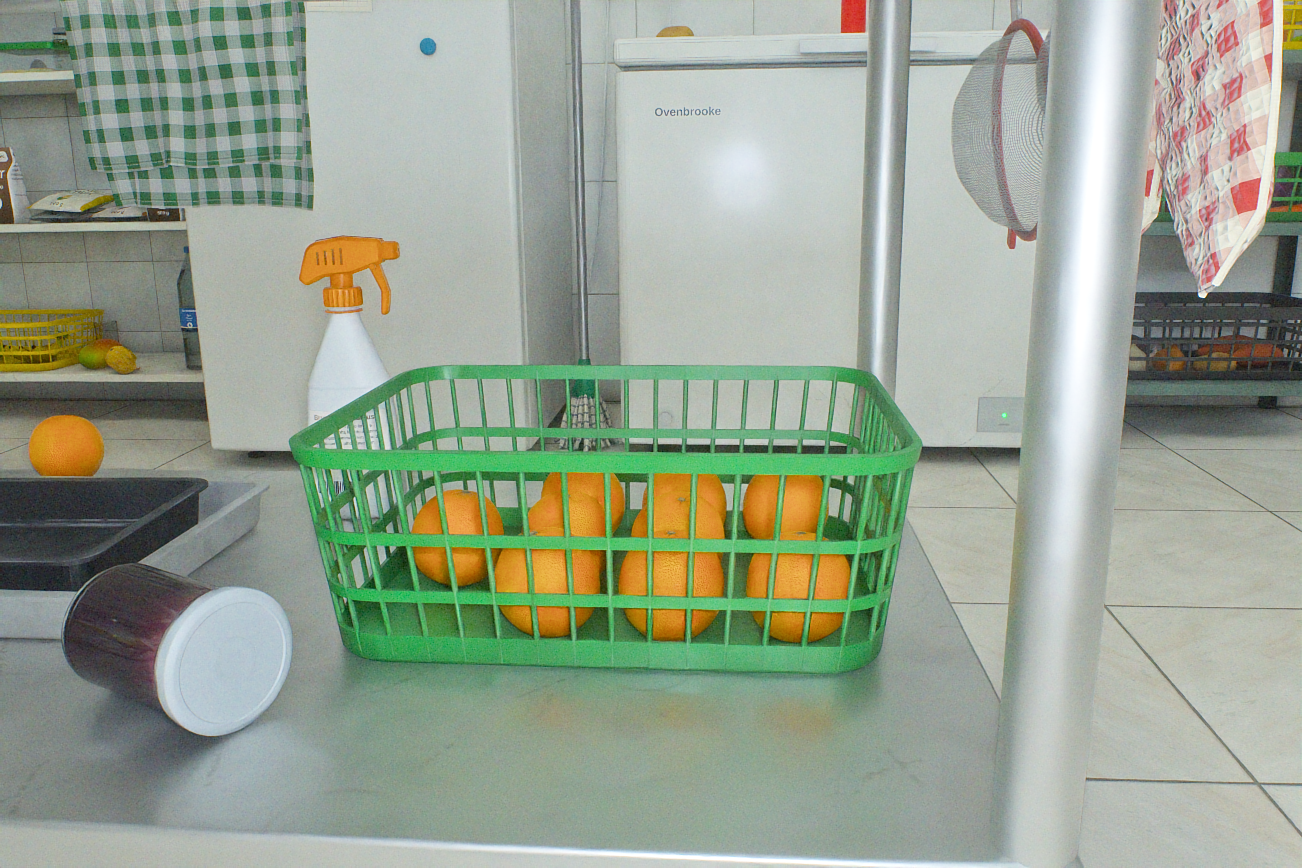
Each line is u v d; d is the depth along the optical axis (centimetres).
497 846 48.8
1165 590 150.8
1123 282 40.4
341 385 93.9
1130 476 208.6
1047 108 40.9
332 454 62.5
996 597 149.3
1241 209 42.7
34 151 283.1
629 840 49.0
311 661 67.9
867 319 101.1
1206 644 133.2
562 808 51.6
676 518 75.0
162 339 293.0
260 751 57.1
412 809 51.6
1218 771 104.5
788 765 55.2
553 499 77.2
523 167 210.9
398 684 64.7
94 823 50.7
